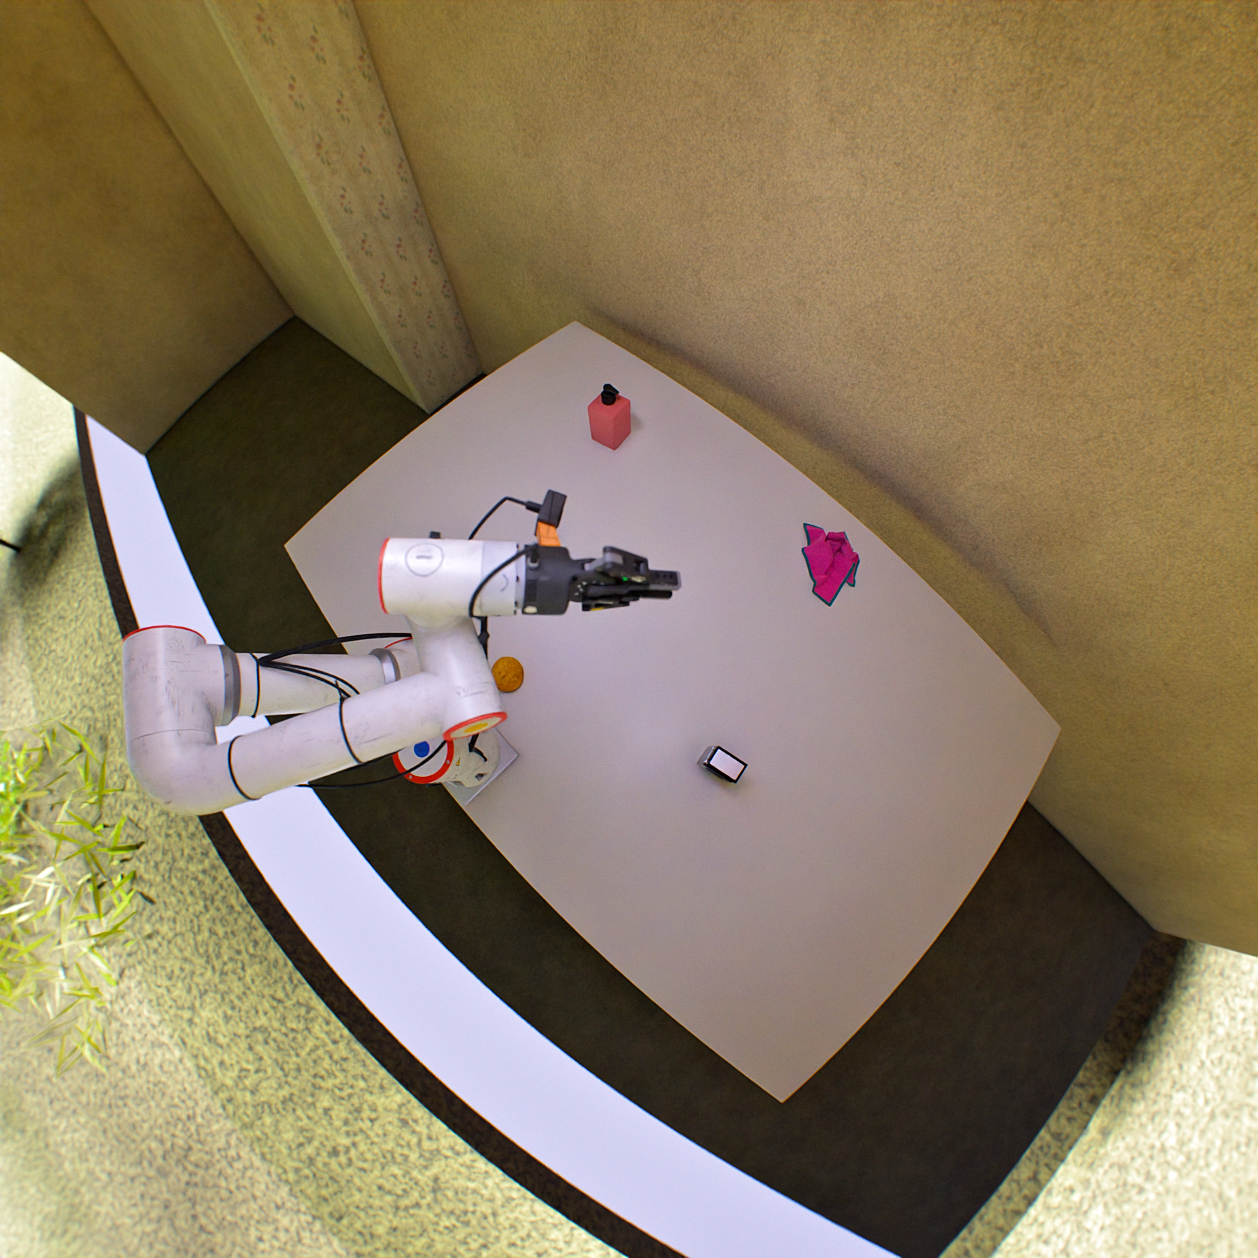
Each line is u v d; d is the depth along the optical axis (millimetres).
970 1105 1124
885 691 920
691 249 906
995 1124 1071
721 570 1016
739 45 444
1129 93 211
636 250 1010
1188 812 814
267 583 1979
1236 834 686
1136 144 243
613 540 1045
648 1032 1359
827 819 844
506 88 732
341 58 736
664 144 694
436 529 1071
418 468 1132
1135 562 634
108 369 1811
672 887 816
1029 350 560
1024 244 440
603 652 966
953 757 866
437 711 461
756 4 373
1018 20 226
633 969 764
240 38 535
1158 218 281
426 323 1809
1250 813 624
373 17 653
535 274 1347
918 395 814
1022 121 314
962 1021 1268
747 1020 718
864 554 1021
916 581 997
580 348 1252
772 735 903
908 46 323
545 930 1501
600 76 612
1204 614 549
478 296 1691
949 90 341
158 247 1615
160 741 354
